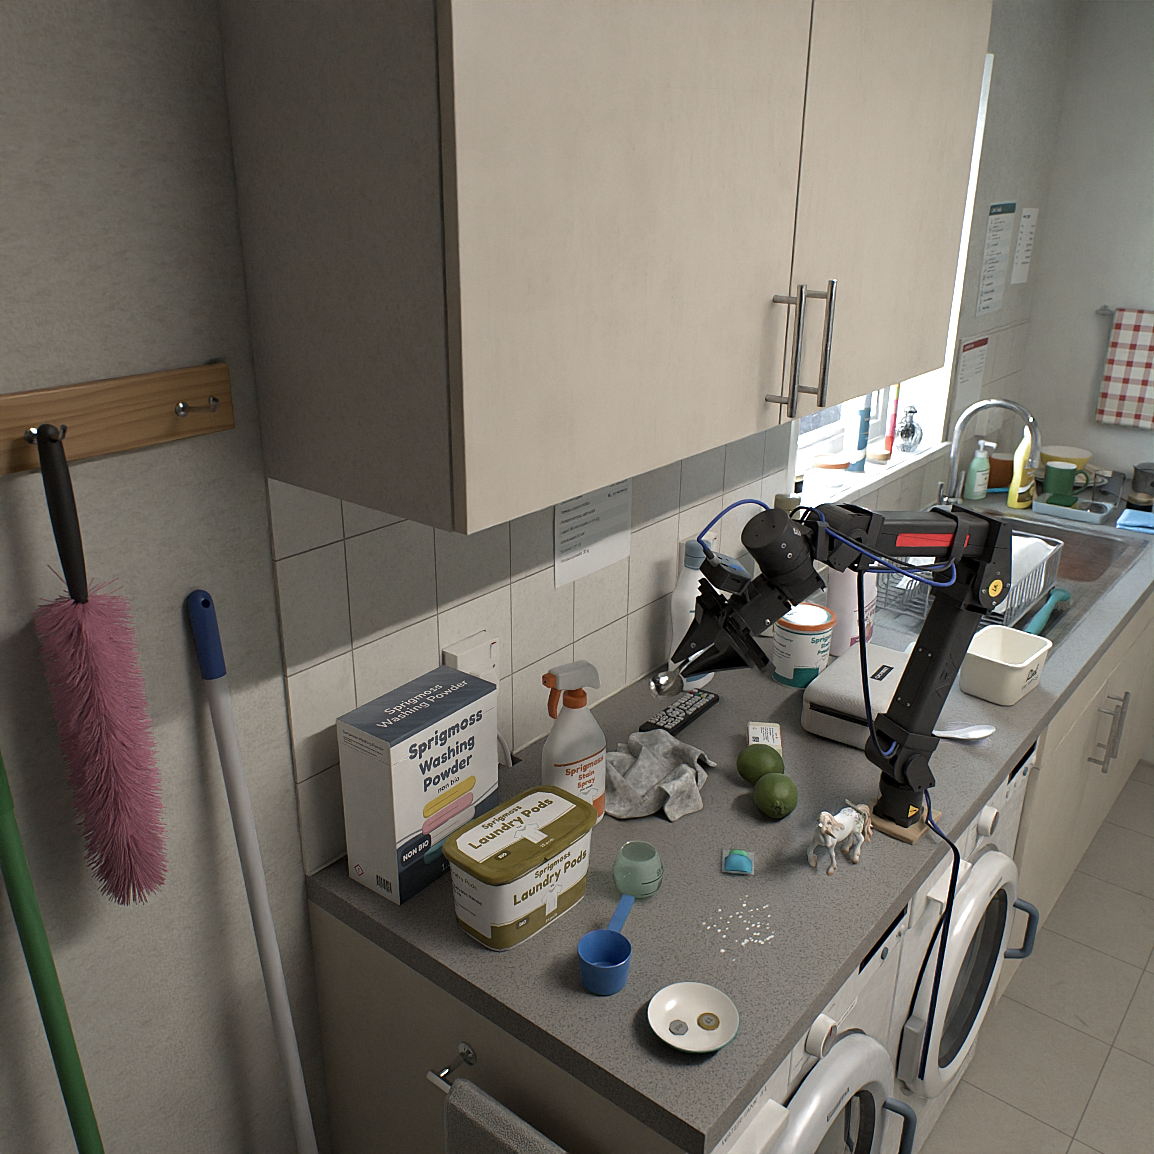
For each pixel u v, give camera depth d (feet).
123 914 3.818
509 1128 3.651
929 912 5.344
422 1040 4.229
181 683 3.784
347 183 3.144
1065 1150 6.644
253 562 3.907
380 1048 4.470
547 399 3.387
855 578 6.305
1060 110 9.909
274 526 3.915
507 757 5.249
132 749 3.300
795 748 5.489
